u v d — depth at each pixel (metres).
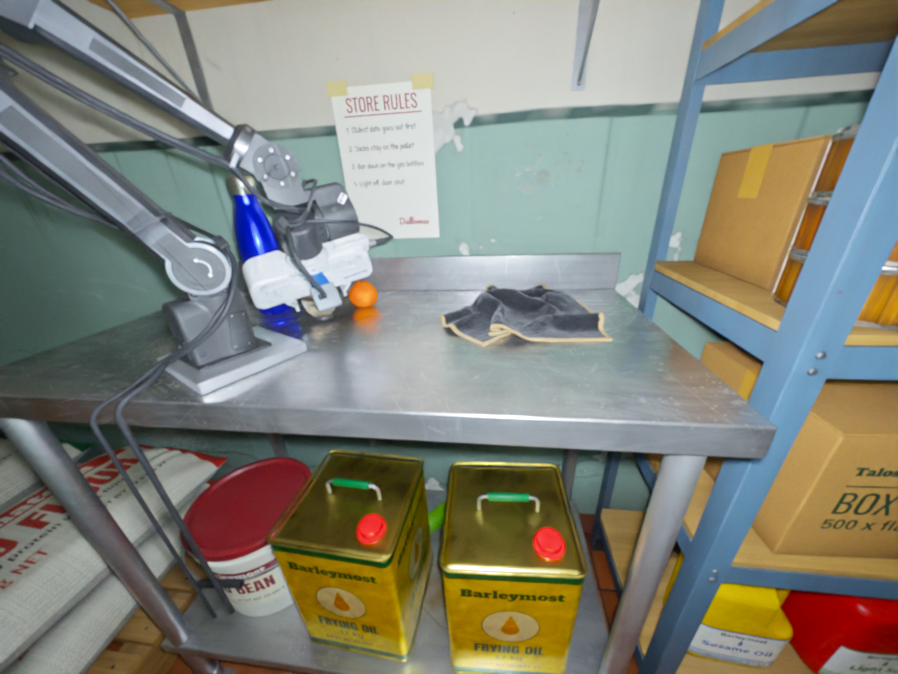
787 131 0.614
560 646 0.601
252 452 1.169
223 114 0.717
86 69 0.712
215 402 0.384
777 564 0.497
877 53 0.539
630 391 0.370
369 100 0.672
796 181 0.447
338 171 0.738
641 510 1.062
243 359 0.448
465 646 0.625
